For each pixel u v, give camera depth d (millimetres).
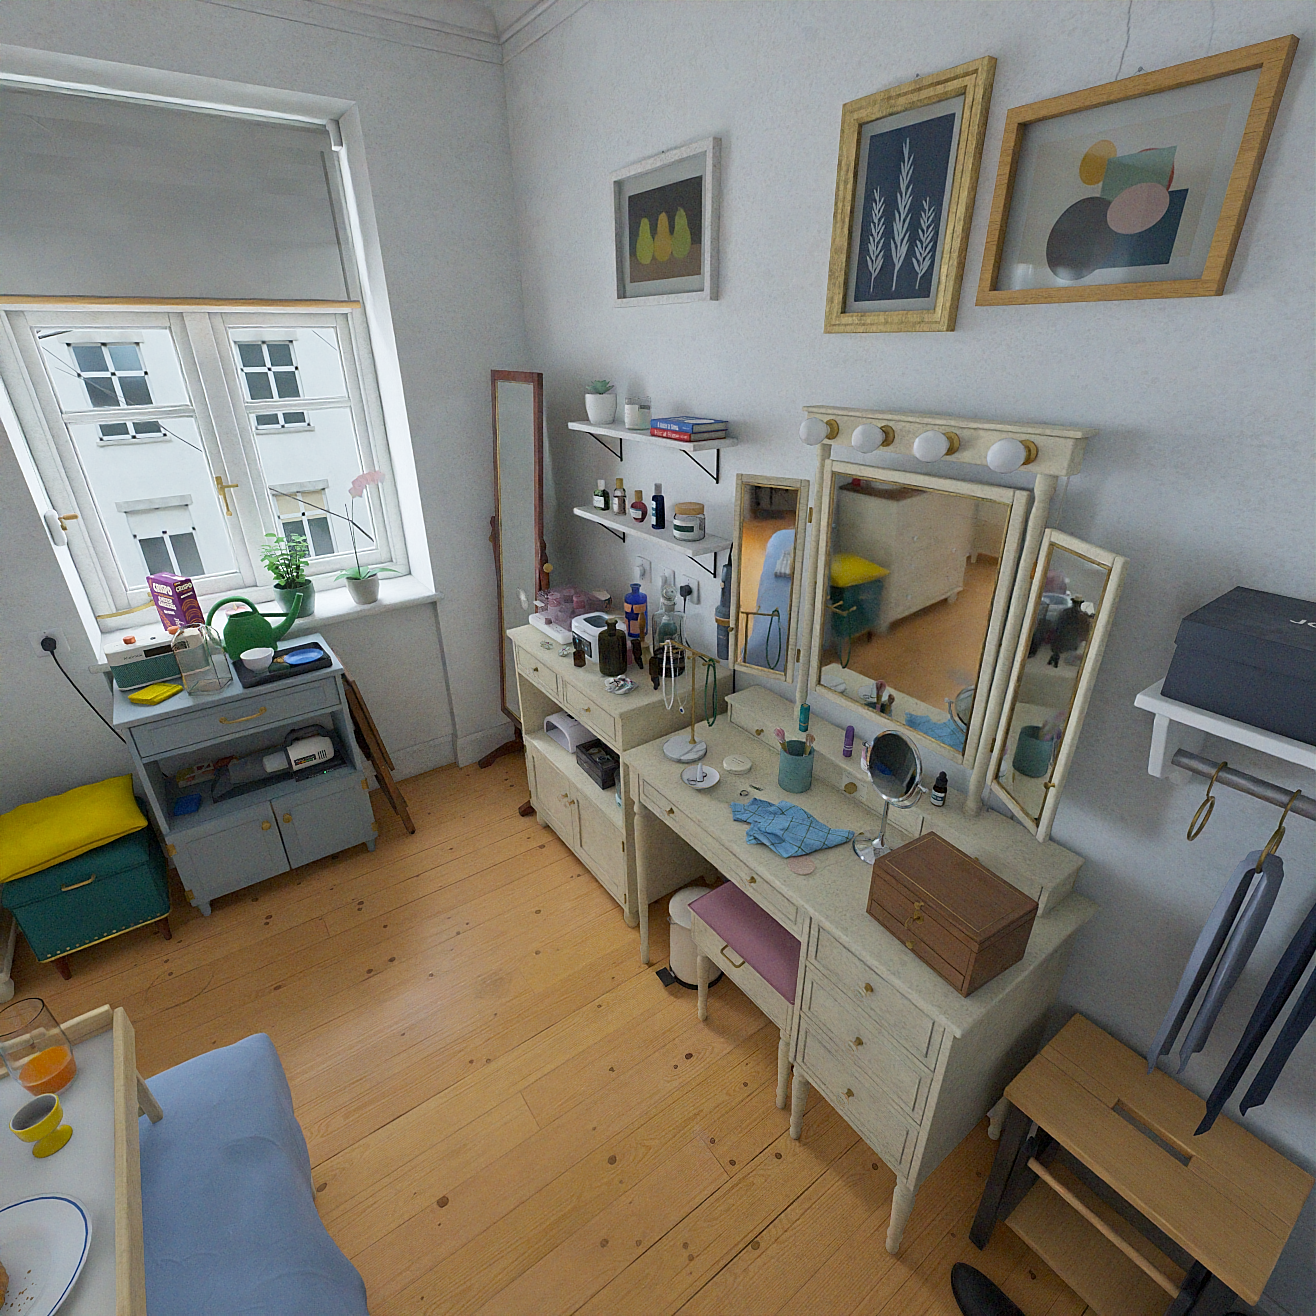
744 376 1749
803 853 1439
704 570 2094
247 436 2503
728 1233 1480
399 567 2962
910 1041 1206
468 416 2608
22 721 2136
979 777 1386
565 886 2424
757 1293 1387
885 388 1430
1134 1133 1184
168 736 2041
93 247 2030
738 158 1587
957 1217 1502
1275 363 934
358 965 2127
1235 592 985
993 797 1471
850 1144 1640
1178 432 1042
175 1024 1950
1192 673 908
